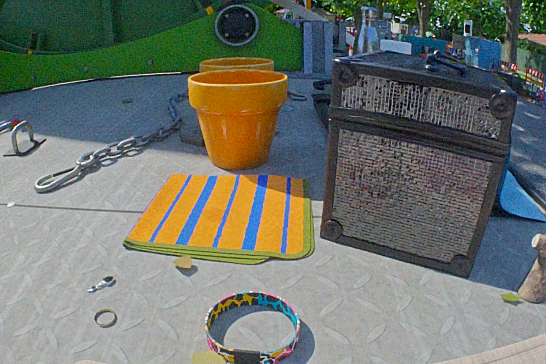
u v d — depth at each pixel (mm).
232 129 485
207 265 335
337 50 2263
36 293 276
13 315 245
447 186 289
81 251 342
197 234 373
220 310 275
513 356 209
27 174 516
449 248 308
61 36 1343
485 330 244
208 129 501
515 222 394
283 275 324
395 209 323
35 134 719
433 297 289
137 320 265
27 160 573
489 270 314
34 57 1284
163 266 330
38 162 563
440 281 307
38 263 316
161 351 239
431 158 288
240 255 344
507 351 215
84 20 1317
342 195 346
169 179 483
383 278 317
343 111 311
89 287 292
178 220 396
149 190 470
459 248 303
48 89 1301
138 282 307
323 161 563
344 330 262
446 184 289
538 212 397
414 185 305
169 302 287
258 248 353
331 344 250
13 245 339
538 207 428
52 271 308
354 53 849
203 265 334
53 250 339
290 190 466
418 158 294
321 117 743
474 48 9241
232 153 509
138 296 291
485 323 251
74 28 1331
